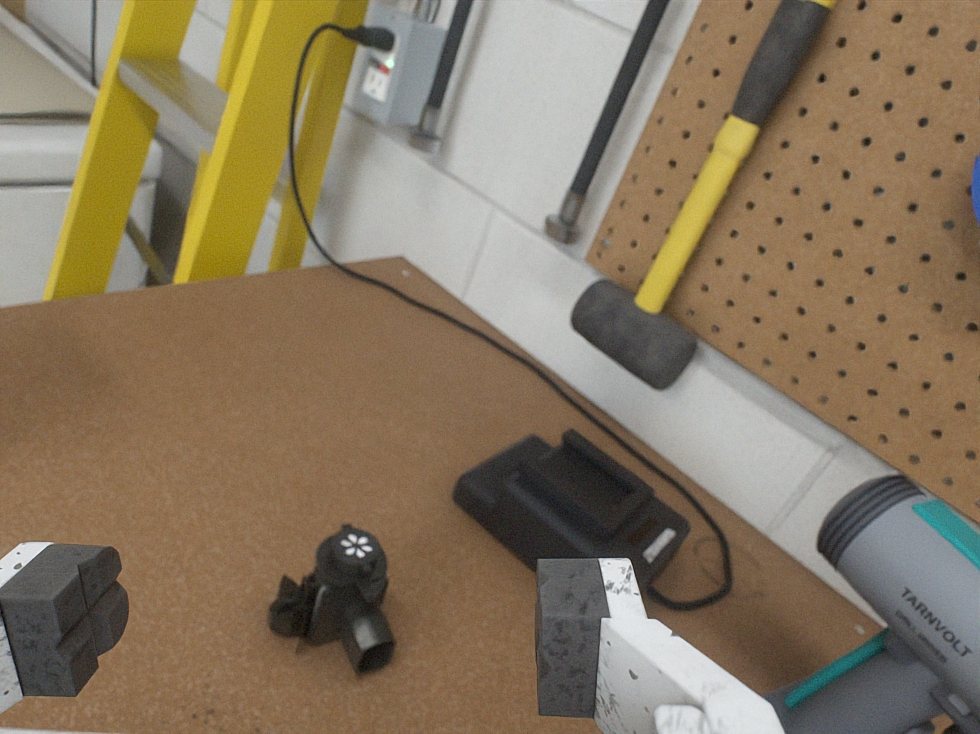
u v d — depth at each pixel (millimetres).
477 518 513
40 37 1420
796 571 598
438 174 795
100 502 426
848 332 528
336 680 384
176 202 1192
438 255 821
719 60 547
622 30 619
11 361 497
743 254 567
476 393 661
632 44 566
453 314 773
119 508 427
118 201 903
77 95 1018
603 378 709
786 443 602
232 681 364
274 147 727
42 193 930
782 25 475
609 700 97
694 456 662
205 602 396
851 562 336
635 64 571
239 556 428
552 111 682
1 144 865
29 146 888
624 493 523
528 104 698
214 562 419
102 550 112
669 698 85
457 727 384
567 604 99
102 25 1236
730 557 576
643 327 578
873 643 350
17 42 1132
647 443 692
